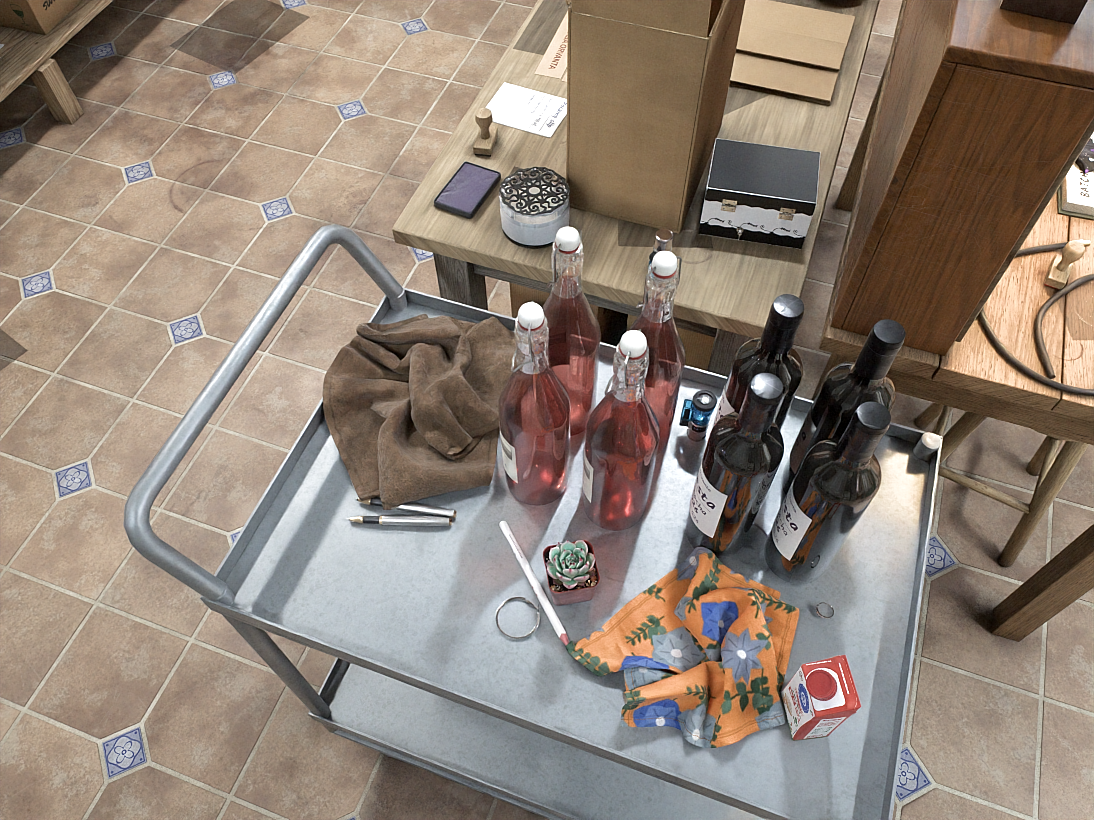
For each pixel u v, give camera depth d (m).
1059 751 1.566
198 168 2.459
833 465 0.814
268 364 2.072
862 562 1.002
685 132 1.121
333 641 0.959
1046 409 1.110
